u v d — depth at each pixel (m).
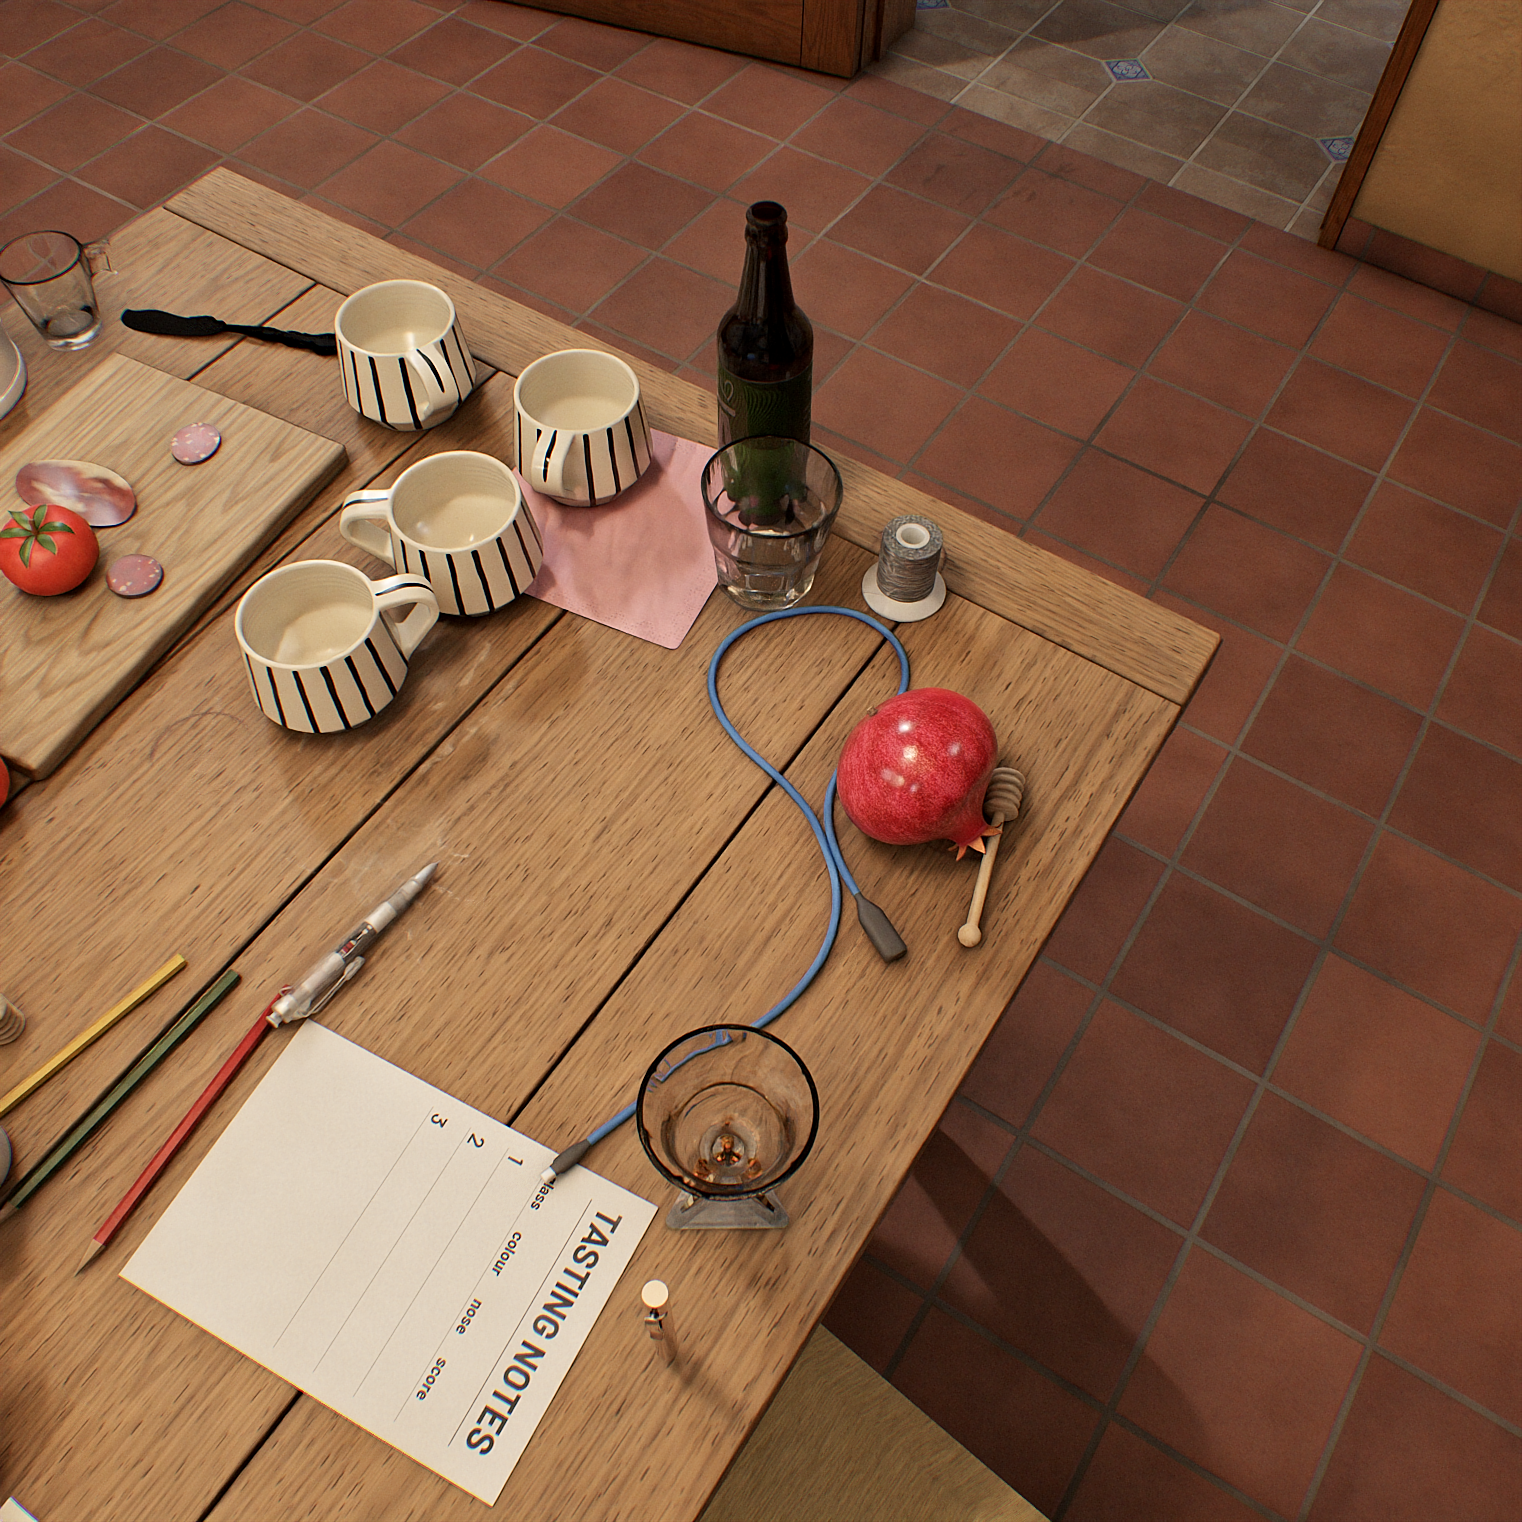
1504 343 2.201
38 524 0.808
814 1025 0.709
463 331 1.004
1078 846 0.774
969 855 0.768
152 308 1.011
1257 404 2.096
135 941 0.724
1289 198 2.405
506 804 0.779
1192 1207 1.407
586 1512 0.580
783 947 0.734
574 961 0.726
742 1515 0.849
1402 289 2.270
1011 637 0.857
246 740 0.798
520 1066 0.693
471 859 0.758
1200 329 2.191
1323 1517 1.245
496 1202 0.653
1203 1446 1.278
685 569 0.879
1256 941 1.581
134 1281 0.626
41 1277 0.627
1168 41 2.694
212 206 1.083
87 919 0.730
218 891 0.742
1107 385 2.108
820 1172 0.666
